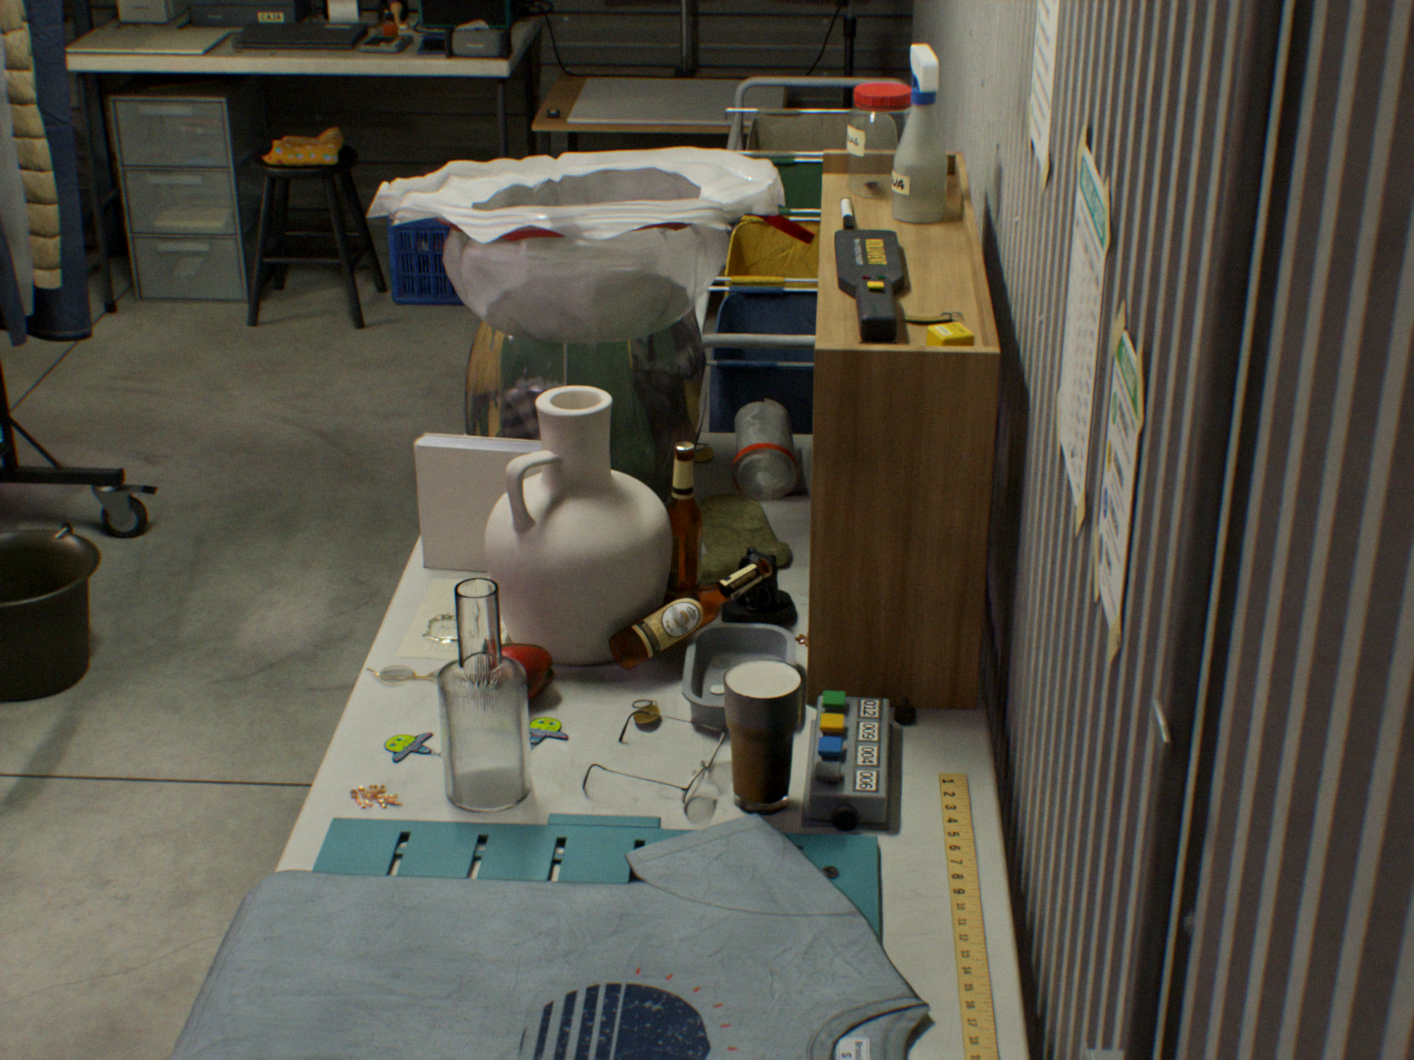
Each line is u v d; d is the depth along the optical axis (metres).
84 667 3.906
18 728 3.747
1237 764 1.089
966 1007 1.888
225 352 5.479
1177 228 1.309
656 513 2.437
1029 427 2.193
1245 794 1.041
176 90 5.631
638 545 2.396
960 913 2.017
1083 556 1.723
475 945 1.954
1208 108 1.206
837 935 1.968
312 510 4.586
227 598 4.206
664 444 2.763
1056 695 1.879
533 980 1.906
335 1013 1.864
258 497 4.649
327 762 2.276
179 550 4.406
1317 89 0.929
